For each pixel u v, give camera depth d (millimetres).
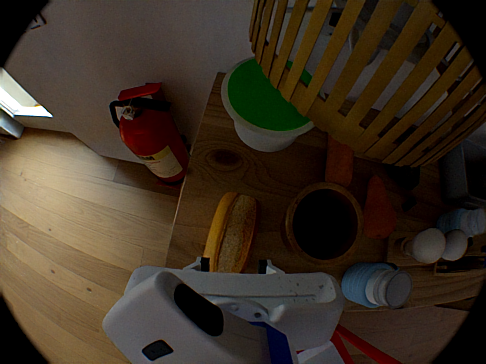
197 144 427
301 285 204
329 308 157
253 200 373
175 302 99
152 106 462
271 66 135
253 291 195
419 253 282
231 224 339
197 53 429
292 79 123
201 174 412
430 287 355
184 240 382
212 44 398
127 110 469
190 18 337
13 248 1140
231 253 326
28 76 505
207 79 511
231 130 436
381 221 331
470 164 421
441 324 1048
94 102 681
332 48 87
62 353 955
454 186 360
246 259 337
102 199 1277
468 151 376
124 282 1154
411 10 87
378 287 263
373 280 280
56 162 1334
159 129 539
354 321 1111
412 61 108
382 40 106
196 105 632
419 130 94
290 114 324
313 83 113
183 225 389
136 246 1213
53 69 485
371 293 272
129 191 1294
